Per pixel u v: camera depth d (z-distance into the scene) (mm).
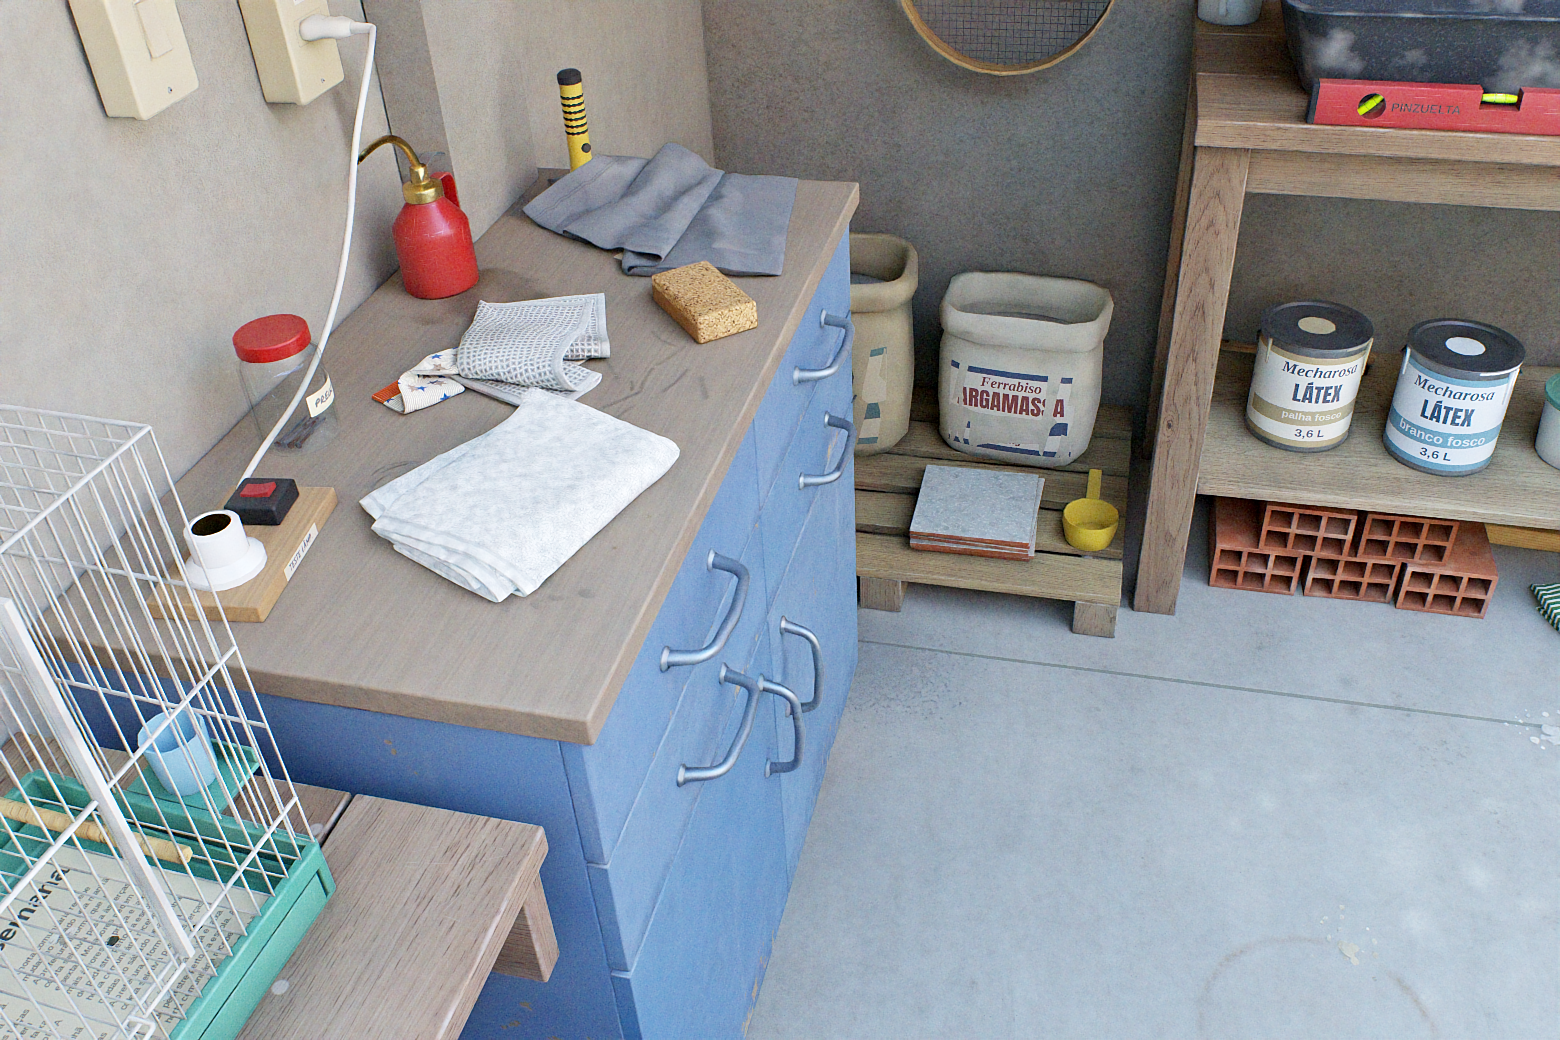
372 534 1037
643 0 2056
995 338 2269
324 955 794
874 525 2299
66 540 1003
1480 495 2026
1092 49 2213
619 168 1517
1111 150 2307
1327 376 2053
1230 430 2204
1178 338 1900
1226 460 2135
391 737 937
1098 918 1731
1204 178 1754
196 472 1122
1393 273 2311
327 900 825
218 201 1133
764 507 1319
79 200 977
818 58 2338
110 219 1011
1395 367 2340
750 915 1455
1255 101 1734
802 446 1457
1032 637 2177
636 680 985
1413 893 1732
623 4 1979
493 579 954
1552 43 1601
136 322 1052
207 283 1131
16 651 562
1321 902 1730
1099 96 2256
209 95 1106
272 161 1201
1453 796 1860
